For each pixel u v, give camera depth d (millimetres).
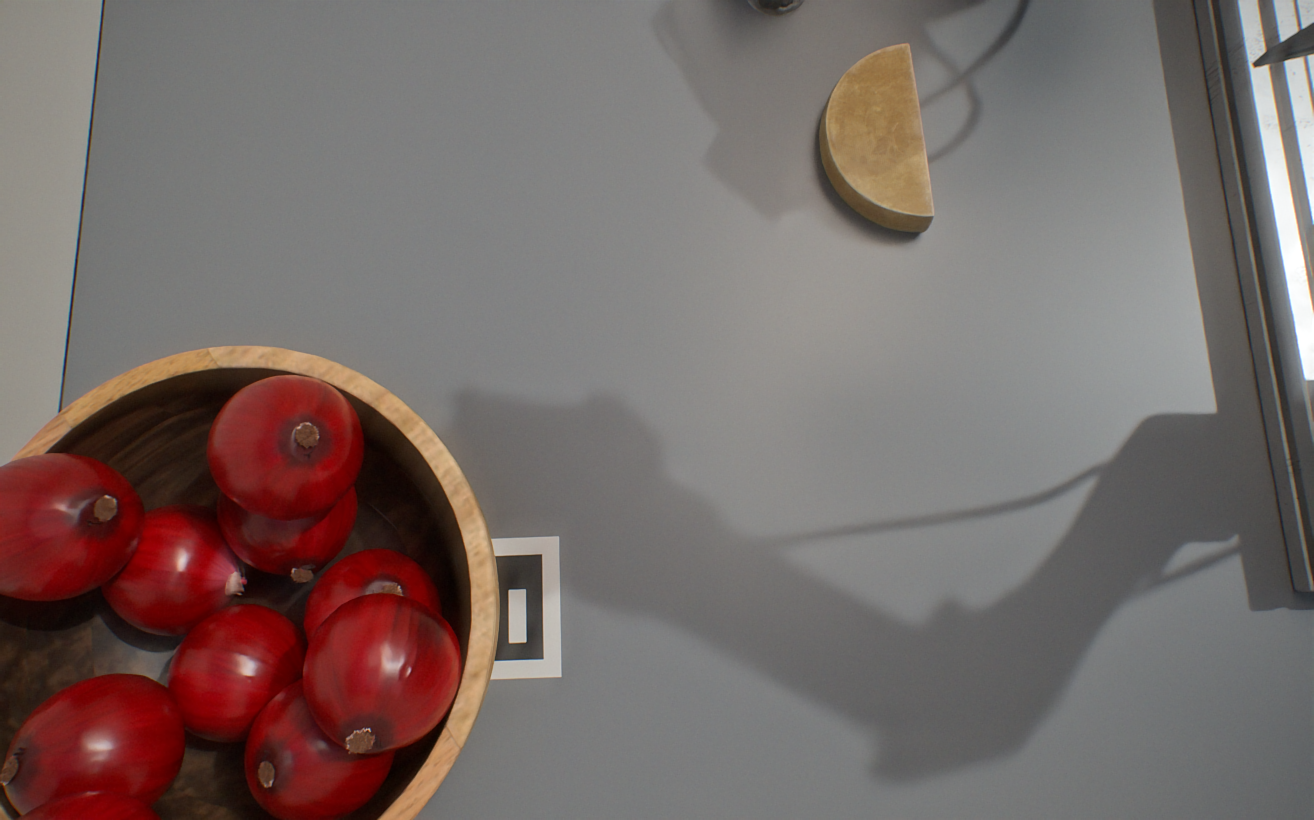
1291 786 522
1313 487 525
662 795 524
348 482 442
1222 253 591
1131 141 608
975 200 600
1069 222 596
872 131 580
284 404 415
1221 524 554
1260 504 556
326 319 587
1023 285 588
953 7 631
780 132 612
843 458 565
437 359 581
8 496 404
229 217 603
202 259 597
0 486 407
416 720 398
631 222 599
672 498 561
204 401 494
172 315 589
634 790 525
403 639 399
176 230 602
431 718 407
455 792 526
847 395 573
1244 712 531
